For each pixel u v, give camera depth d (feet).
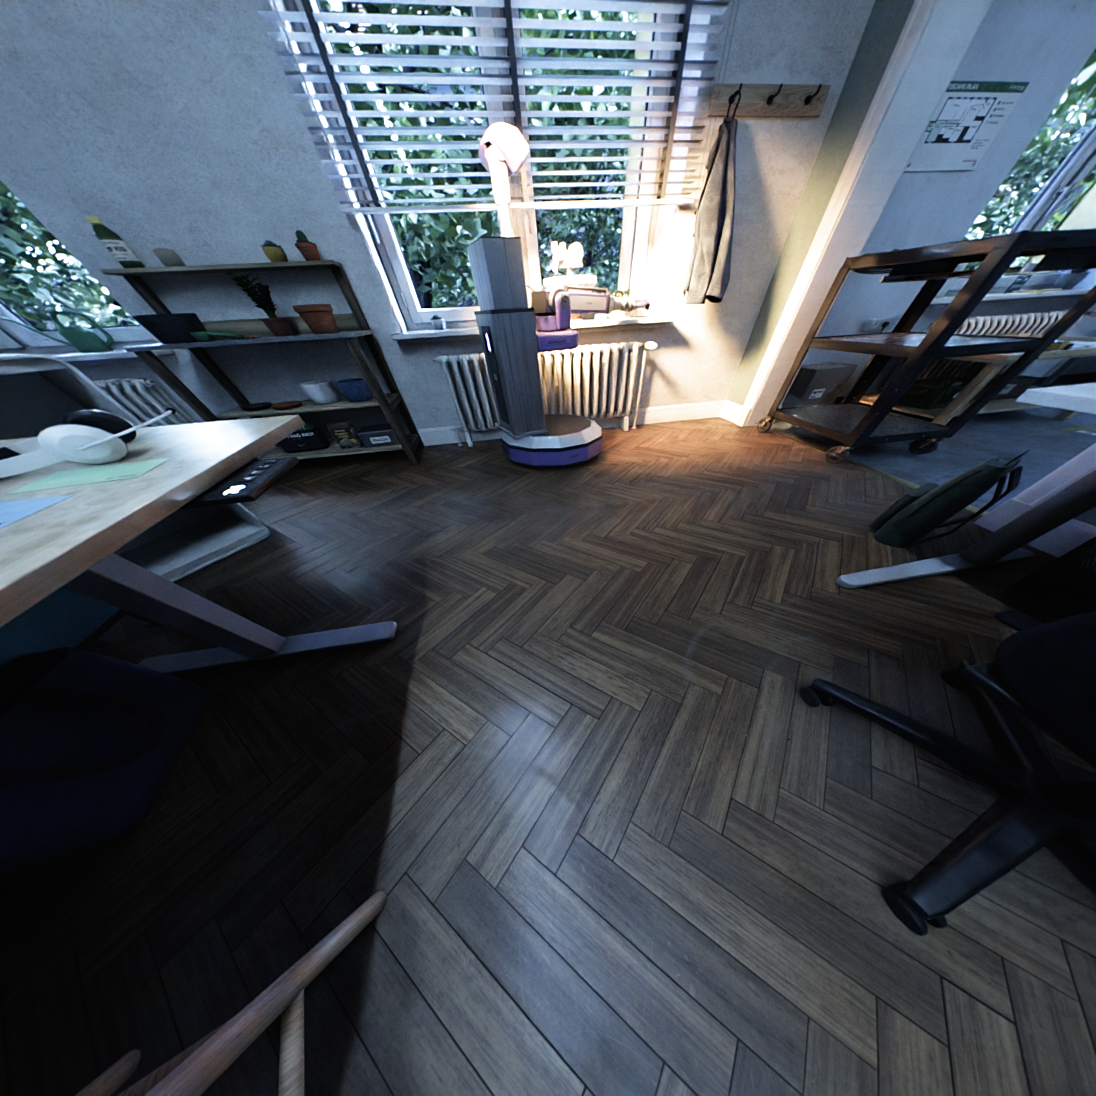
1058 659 1.199
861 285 6.411
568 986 1.439
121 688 2.090
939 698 2.365
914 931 1.465
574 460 5.849
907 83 3.863
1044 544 3.569
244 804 2.047
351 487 5.862
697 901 1.624
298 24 3.761
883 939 1.504
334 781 2.125
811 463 5.737
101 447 1.384
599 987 1.433
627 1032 1.341
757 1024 1.342
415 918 1.624
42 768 1.615
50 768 1.635
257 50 3.509
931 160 5.107
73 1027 1.416
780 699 2.415
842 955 1.471
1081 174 6.105
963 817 1.831
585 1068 1.282
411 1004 1.421
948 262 4.886
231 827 1.956
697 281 5.271
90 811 1.798
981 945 1.477
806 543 3.907
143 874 1.805
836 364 7.233
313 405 5.750
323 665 2.847
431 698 2.553
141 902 1.717
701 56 4.038
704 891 1.650
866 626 2.902
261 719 2.484
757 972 1.445
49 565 0.832
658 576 3.563
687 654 2.761
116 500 1.112
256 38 3.457
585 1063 1.291
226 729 2.434
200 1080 0.888
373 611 3.346
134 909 1.697
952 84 4.519
